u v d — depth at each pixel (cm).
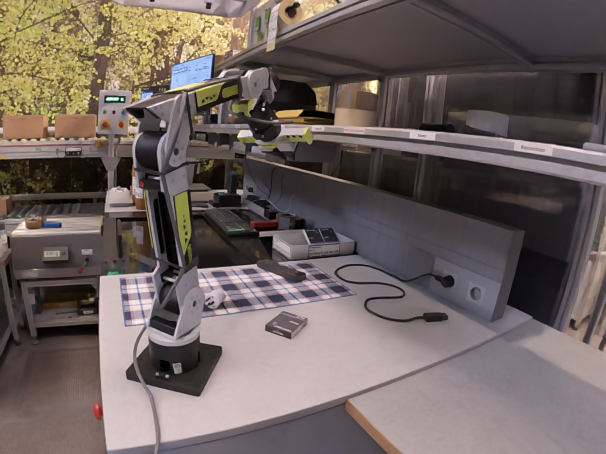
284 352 71.3
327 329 82.2
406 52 114.9
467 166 134.5
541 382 64.2
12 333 202.3
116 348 63.9
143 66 279.4
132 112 46.0
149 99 49.2
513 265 88.2
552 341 81.4
